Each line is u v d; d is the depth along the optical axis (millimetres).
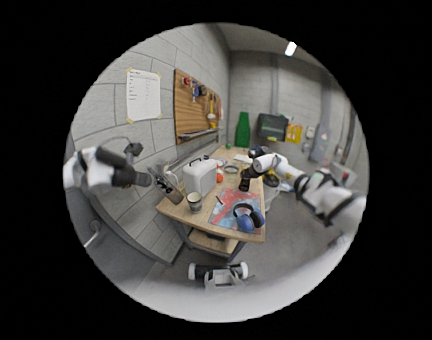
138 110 329
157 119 463
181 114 622
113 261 231
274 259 815
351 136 873
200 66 615
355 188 995
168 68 355
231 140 2286
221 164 1083
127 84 209
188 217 495
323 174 173
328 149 1448
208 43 508
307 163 1854
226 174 911
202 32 325
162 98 436
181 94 546
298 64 801
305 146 1654
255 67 1245
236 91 1683
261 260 841
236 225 458
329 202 131
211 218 498
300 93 1199
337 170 1247
